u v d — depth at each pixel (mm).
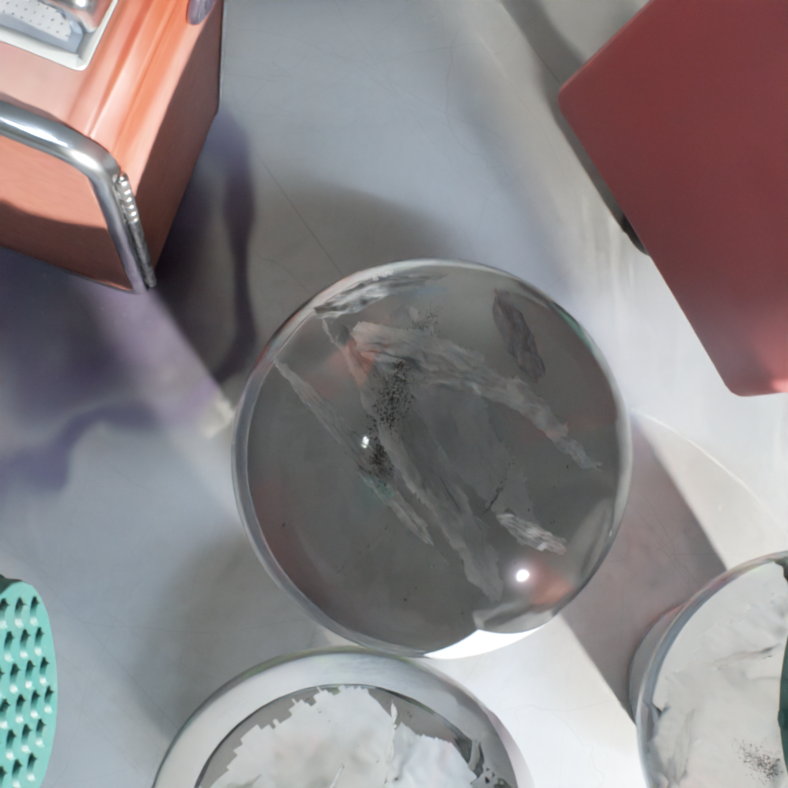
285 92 258
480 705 190
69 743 233
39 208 176
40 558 236
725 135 162
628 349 268
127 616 239
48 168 145
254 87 256
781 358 184
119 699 236
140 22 139
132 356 244
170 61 156
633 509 265
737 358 198
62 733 233
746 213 169
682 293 204
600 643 260
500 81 269
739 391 205
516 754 186
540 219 267
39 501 237
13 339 240
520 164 268
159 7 141
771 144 153
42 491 238
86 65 135
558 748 255
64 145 134
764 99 148
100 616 237
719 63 153
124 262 199
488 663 254
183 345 247
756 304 182
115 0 136
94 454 241
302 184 256
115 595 238
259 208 254
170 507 243
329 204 257
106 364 243
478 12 270
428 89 265
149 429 244
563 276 267
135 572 240
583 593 260
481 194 265
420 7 267
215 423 247
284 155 256
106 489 241
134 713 237
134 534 241
